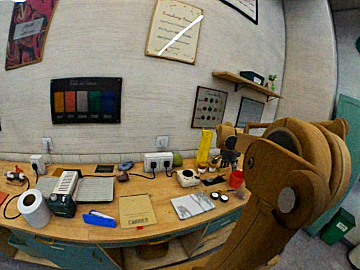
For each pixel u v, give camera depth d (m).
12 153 0.386
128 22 0.534
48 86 0.463
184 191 0.692
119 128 0.767
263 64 1.054
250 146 0.119
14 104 0.333
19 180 0.308
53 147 0.595
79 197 0.439
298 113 1.139
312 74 0.886
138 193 0.617
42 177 0.429
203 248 0.941
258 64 1.028
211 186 0.761
